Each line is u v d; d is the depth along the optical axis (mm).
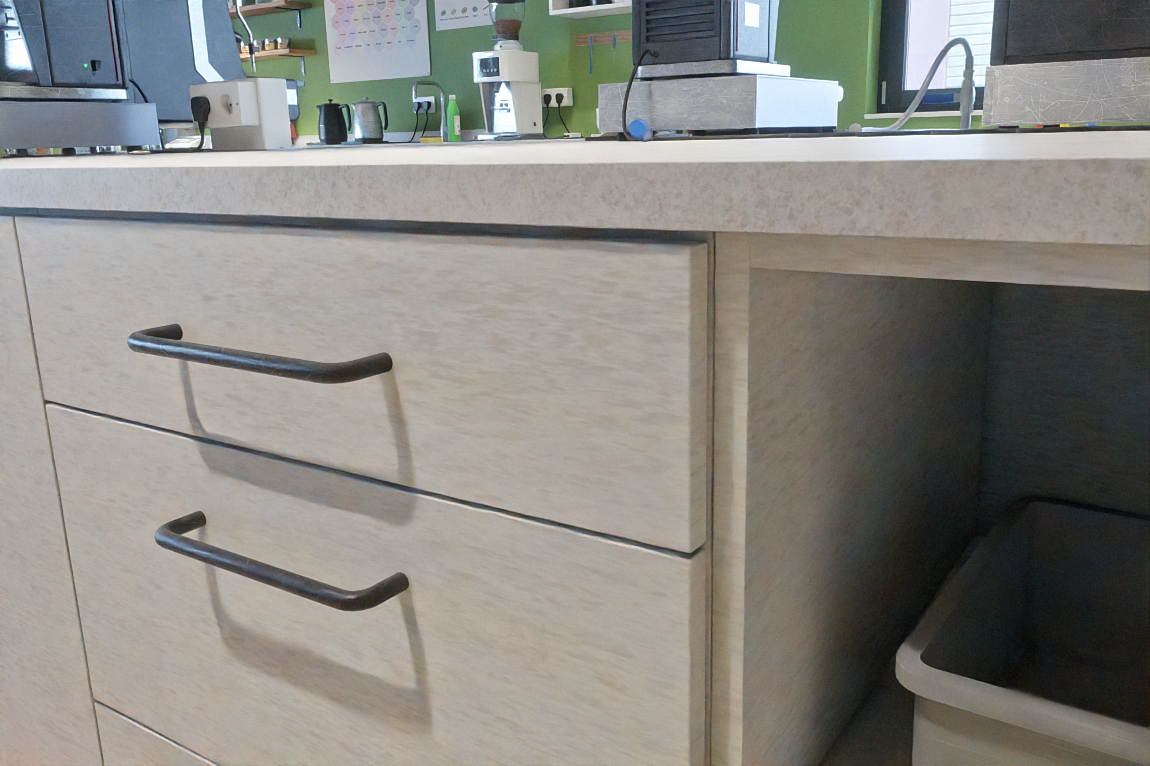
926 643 528
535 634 544
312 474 625
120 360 723
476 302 516
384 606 613
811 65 4097
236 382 649
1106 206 337
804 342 514
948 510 851
